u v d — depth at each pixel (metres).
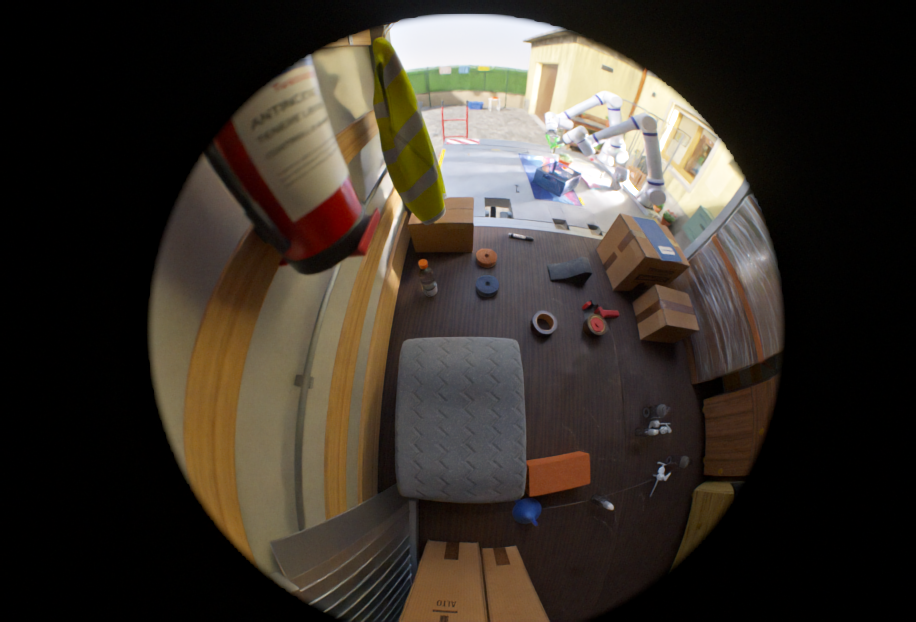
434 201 0.702
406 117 0.405
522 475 0.477
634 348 0.860
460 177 1.367
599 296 0.968
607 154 1.484
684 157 1.728
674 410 0.728
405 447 0.503
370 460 0.612
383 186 0.687
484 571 0.405
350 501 0.462
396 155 0.495
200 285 0.133
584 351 0.858
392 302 0.880
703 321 0.709
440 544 0.540
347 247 0.253
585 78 1.903
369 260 0.634
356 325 0.577
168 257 0.069
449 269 1.018
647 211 1.273
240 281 0.195
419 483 0.472
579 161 1.618
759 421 0.264
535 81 3.746
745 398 0.395
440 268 1.020
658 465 0.633
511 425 0.527
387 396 0.790
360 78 0.301
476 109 4.923
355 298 0.564
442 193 0.728
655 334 0.796
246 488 0.160
